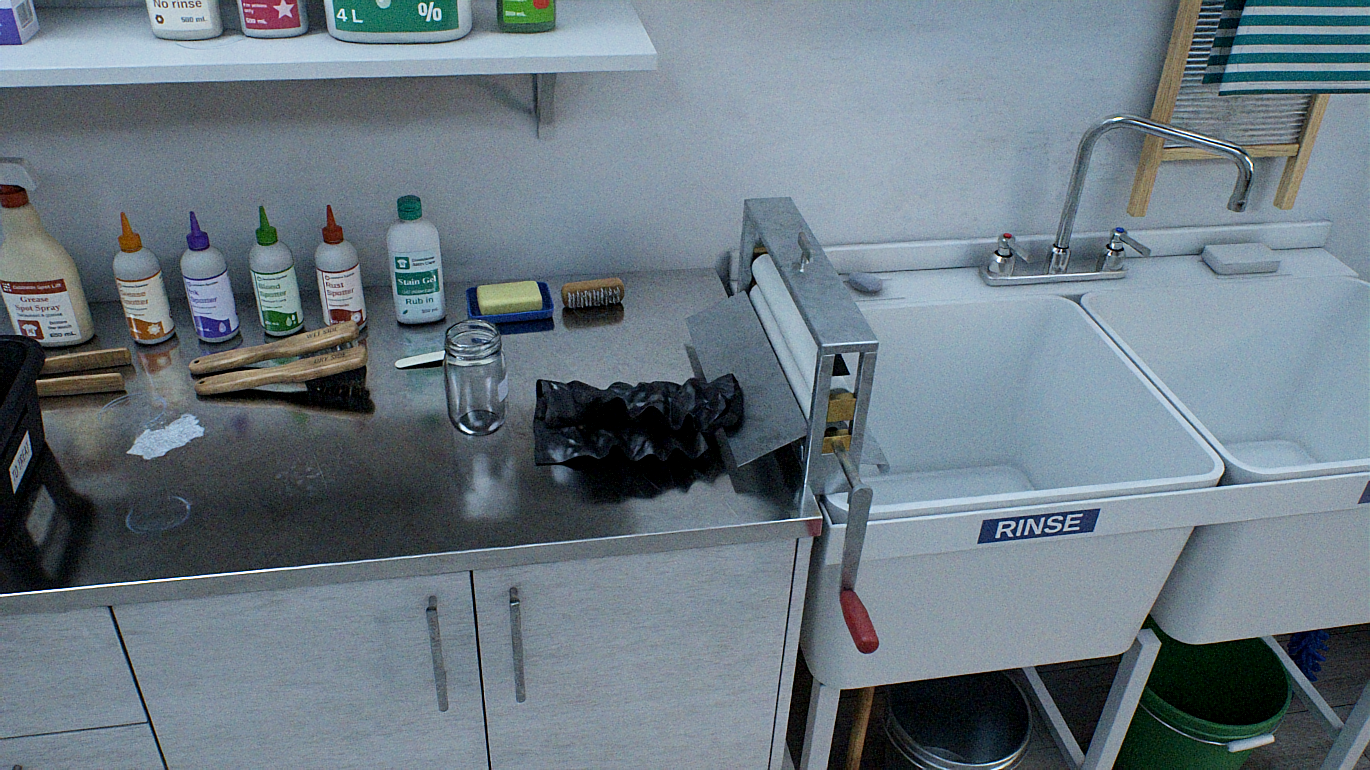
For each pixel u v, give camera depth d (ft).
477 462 4.517
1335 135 6.244
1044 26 5.559
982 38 5.534
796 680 7.446
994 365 6.129
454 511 4.265
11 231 4.776
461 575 4.253
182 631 4.154
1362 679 7.635
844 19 5.350
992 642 5.141
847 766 6.048
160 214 5.262
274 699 4.435
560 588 4.385
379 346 5.199
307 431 4.642
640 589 4.469
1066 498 4.619
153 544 4.050
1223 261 6.216
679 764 5.137
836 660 5.034
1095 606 5.117
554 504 4.321
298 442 4.579
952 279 6.096
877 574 4.694
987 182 5.998
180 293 5.500
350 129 5.206
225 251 5.423
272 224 5.392
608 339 5.327
